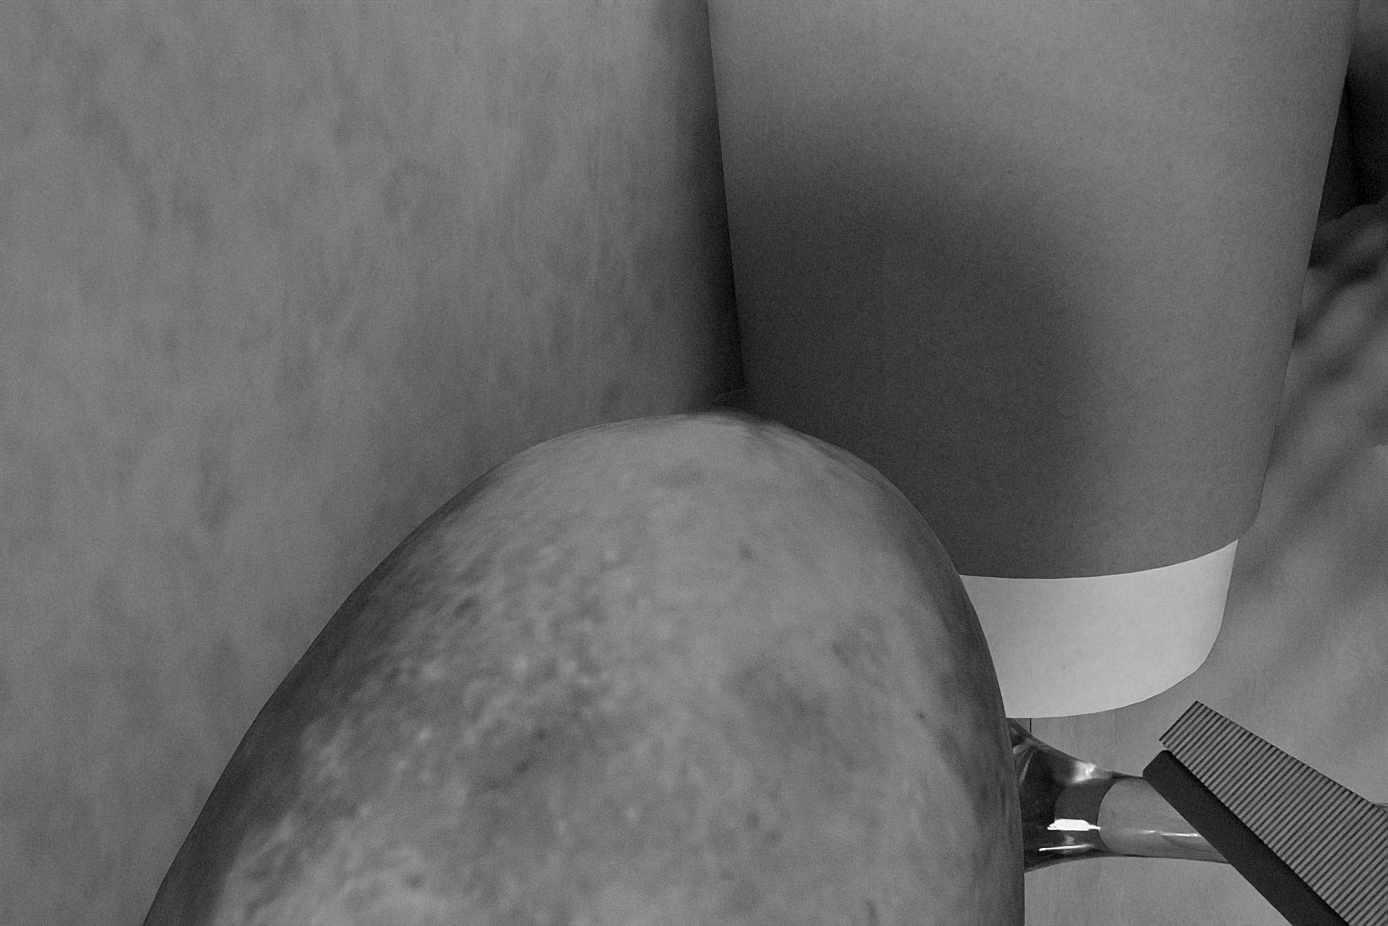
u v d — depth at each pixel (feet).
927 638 0.725
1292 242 0.987
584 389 0.974
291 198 0.813
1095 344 0.957
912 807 0.703
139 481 0.758
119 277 0.746
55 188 0.721
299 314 0.820
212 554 0.789
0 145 0.701
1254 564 1.459
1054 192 0.936
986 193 0.938
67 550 0.733
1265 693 1.457
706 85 1.044
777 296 0.995
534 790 0.667
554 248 0.950
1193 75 0.928
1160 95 0.928
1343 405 1.438
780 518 0.720
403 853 0.665
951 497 0.981
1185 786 0.551
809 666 0.699
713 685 0.685
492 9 0.906
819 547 0.719
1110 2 0.912
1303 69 0.955
